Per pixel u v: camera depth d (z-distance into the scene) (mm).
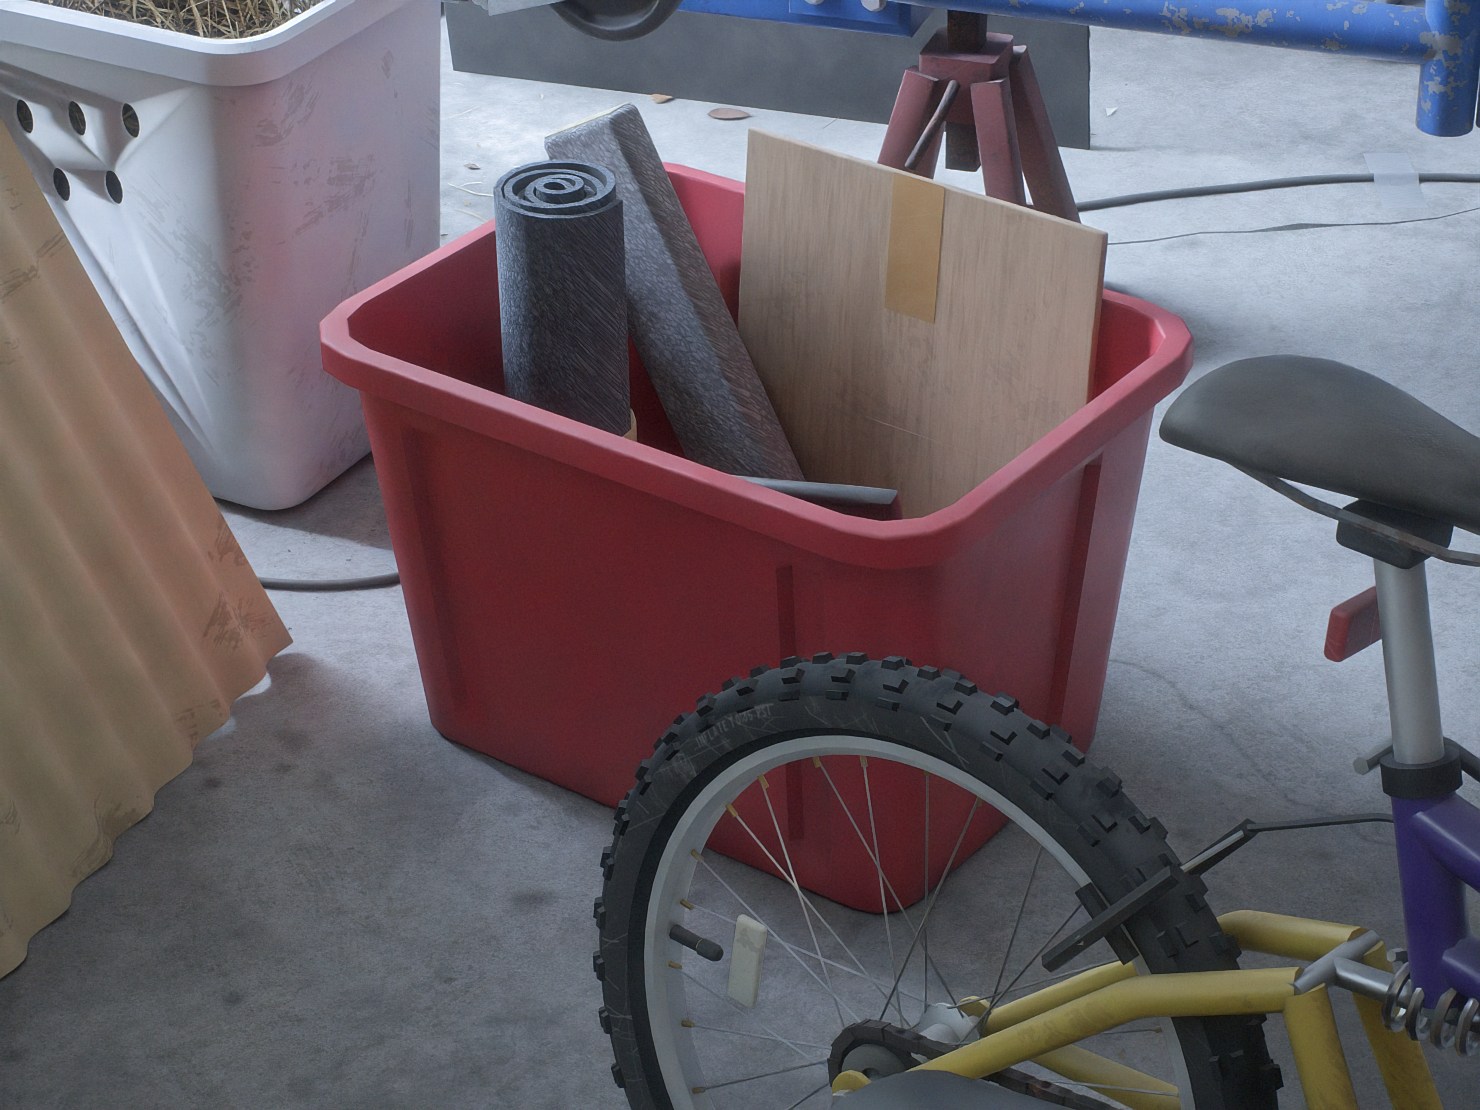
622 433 2731
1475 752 2758
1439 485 1666
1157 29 2863
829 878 2584
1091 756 2763
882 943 2557
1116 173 3720
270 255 2955
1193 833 2670
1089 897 1891
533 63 3950
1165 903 1870
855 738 1991
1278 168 3725
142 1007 2506
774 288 2814
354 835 2687
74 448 2735
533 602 2629
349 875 2642
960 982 2515
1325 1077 1795
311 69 2915
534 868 2646
